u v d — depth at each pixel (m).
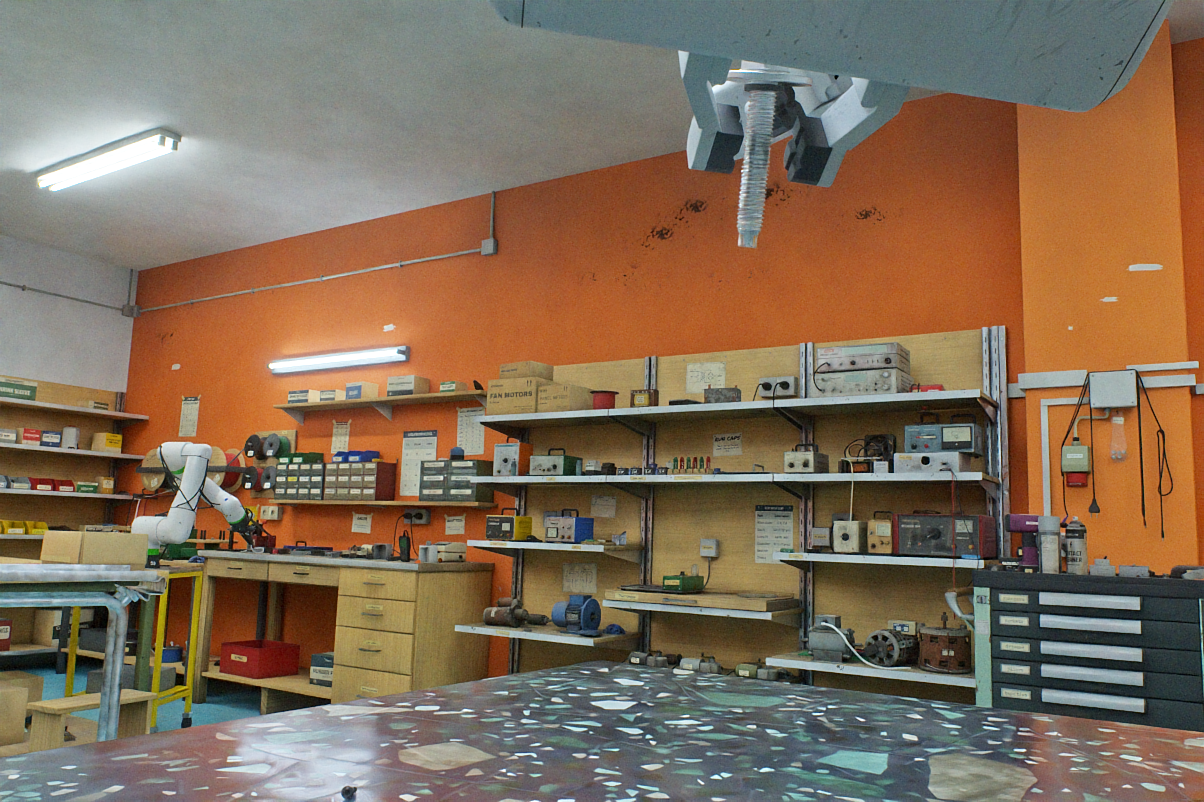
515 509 4.681
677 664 4.040
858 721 1.015
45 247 6.792
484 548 4.724
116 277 7.233
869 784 0.751
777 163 4.456
